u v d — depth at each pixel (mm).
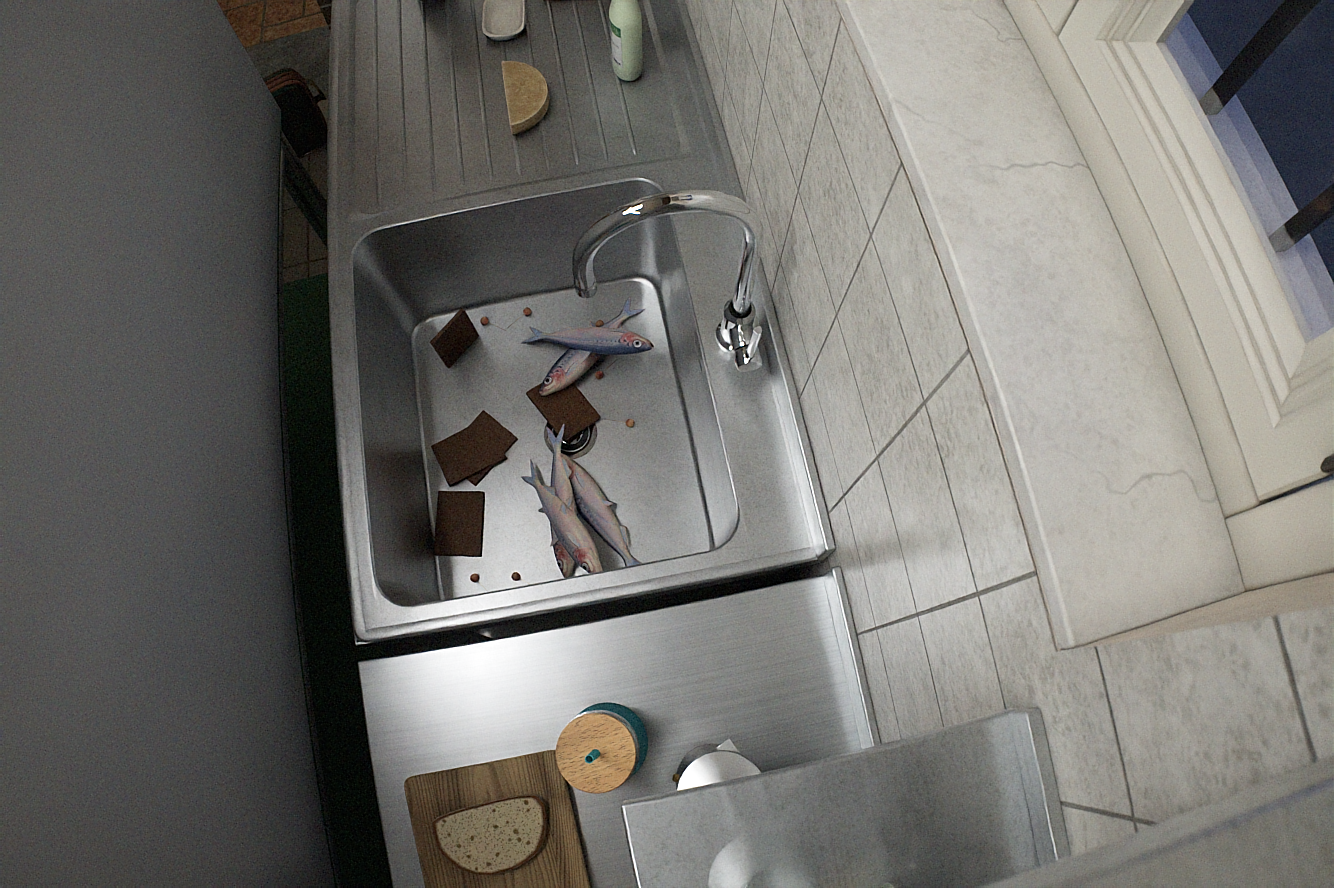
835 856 489
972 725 514
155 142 876
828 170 727
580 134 1229
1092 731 423
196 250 970
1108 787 408
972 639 591
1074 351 498
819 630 1003
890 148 573
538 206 1214
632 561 1303
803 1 680
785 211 912
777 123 863
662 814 498
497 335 1429
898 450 692
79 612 616
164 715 712
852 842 492
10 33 609
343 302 1138
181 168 944
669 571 1025
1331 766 177
